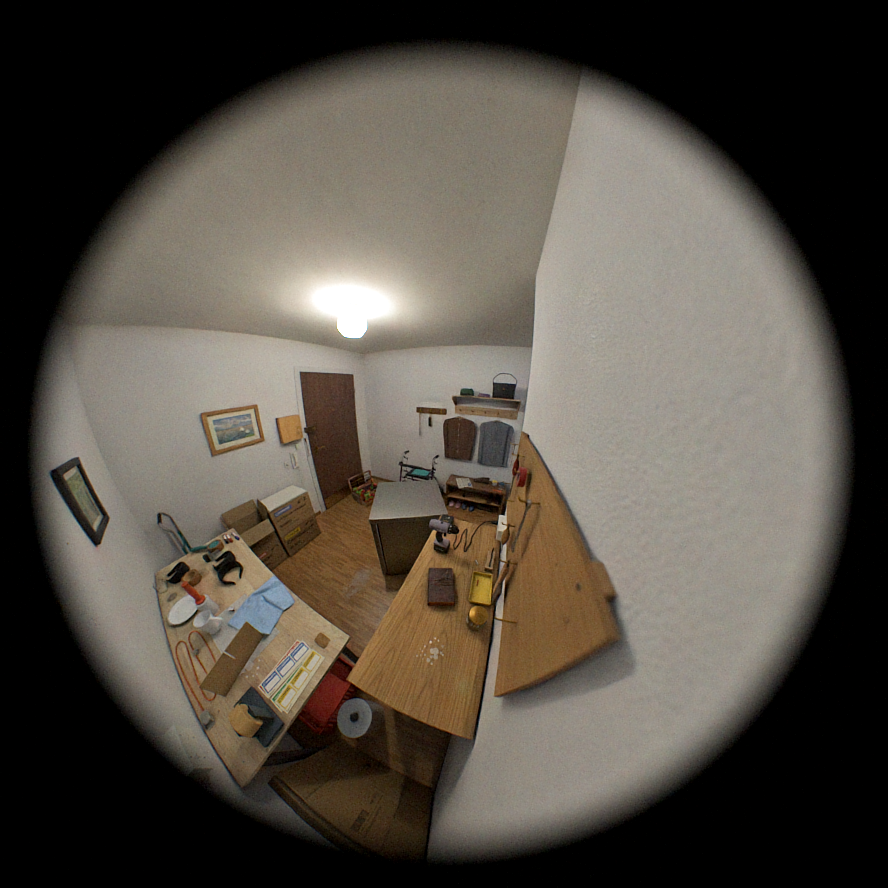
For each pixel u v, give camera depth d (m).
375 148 0.157
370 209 0.336
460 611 0.617
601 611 0.098
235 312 0.735
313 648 0.466
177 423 0.749
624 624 0.086
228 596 0.527
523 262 0.576
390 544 1.417
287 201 0.235
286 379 1.628
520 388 2.154
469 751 0.210
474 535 1.059
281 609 0.573
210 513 1.017
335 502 2.591
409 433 2.906
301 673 0.367
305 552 1.663
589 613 0.108
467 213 0.366
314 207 0.284
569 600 0.145
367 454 3.285
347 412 2.617
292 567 1.447
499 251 0.534
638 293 0.107
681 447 0.079
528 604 0.255
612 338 0.164
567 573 0.169
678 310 0.069
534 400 0.681
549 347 0.475
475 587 0.723
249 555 0.790
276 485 1.683
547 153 0.145
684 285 0.058
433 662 0.431
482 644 0.488
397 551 1.462
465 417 2.522
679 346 0.075
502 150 0.161
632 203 0.069
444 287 0.862
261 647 0.398
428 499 1.596
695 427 0.068
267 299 0.722
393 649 0.462
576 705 0.081
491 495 2.676
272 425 1.573
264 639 0.430
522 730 0.119
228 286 0.491
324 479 2.352
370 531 2.136
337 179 0.216
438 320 1.387
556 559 0.209
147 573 0.356
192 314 0.557
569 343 0.313
